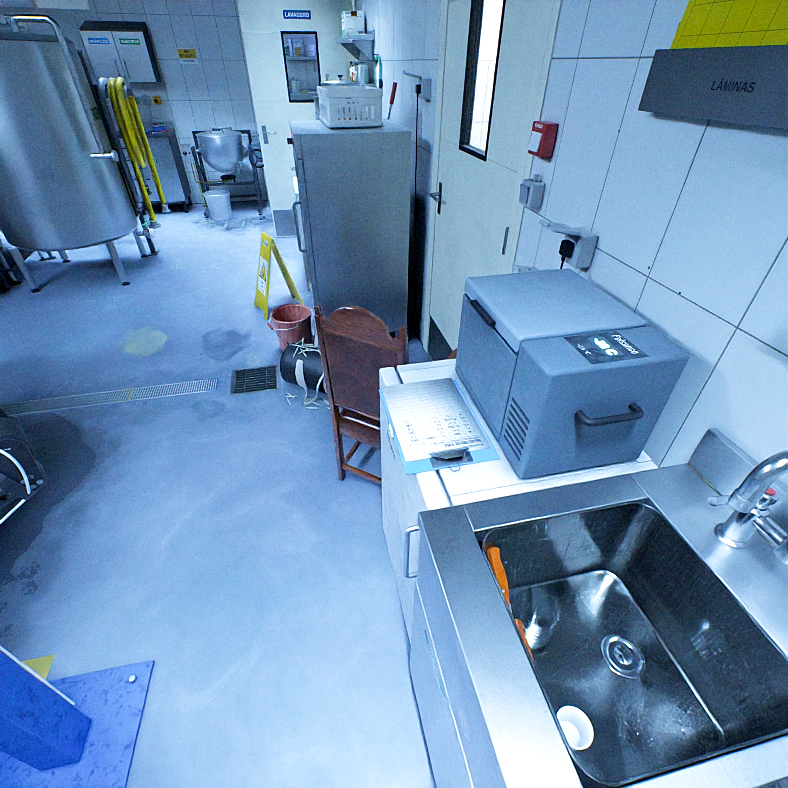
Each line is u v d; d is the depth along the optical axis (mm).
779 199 705
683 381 933
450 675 751
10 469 789
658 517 829
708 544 771
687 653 794
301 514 1902
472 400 1178
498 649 632
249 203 6077
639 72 941
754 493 516
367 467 2123
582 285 1054
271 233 5020
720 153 790
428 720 1050
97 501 1958
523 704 579
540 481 950
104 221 3568
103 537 1810
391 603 1590
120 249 4578
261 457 2176
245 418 2414
